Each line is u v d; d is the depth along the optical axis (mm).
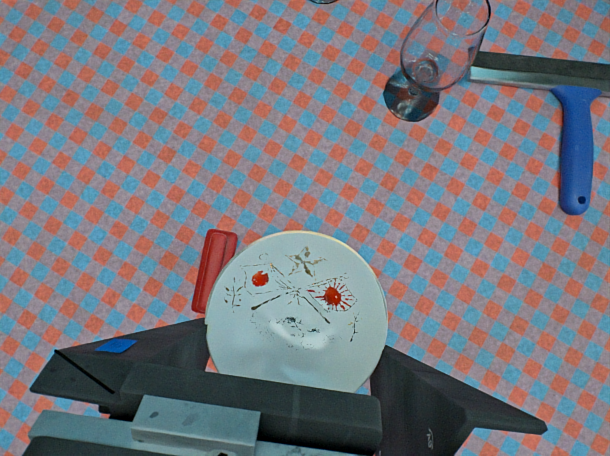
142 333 120
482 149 458
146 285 441
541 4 477
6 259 444
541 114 462
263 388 81
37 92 464
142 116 461
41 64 468
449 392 103
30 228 447
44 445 70
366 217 449
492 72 456
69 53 469
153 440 73
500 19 475
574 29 474
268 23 474
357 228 448
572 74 459
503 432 425
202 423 73
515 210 450
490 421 87
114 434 74
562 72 460
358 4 476
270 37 472
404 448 121
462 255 445
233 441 72
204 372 82
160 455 72
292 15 475
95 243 446
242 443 71
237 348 168
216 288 161
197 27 473
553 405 428
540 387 430
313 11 475
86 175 454
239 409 77
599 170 455
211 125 460
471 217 449
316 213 450
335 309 179
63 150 457
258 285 175
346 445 82
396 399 137
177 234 447
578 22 475
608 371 432
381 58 469
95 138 458
